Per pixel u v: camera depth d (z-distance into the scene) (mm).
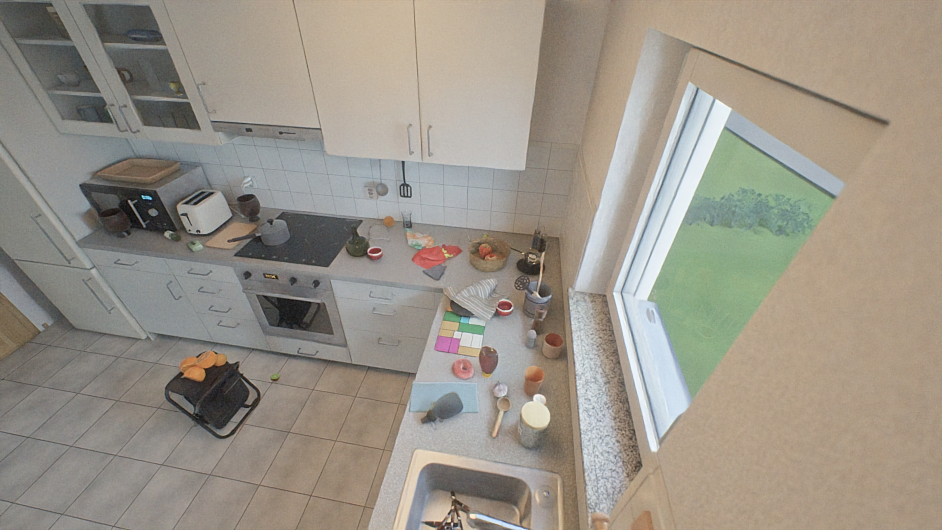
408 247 2196
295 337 2429
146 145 2415
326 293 2116
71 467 2041
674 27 820
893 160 305
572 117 1880
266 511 1886
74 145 2131
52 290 2523
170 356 2650
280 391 2437
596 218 1385
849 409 317
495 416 1345
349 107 1690
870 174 323
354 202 2410
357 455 2116
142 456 2093
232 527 1829
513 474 1185
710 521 489
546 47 1716
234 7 1518
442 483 1280
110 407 2329
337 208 2462
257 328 2440
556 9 1623
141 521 1843
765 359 424
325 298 2143
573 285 1621
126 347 2708
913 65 298
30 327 2741
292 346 2498
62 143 2074
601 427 1114
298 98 1705
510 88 1527
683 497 561
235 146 2306
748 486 427
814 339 361
